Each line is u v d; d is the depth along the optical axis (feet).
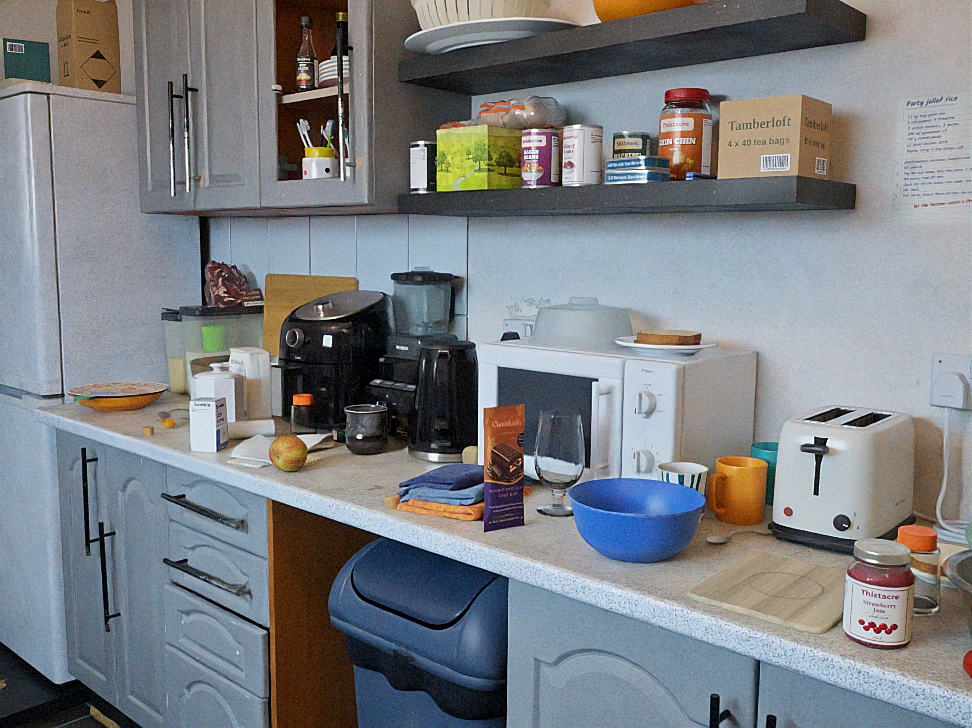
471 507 4.875
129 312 8.923
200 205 7.759
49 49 10.339
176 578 6.852
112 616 7.498
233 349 7.576
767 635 3.500
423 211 6.313
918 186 4.870
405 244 7.582
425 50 6.206
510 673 4.590
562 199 5.497
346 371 7.050
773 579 3.988
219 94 7.424
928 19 4.770
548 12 6.417
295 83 7.252
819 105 4.819
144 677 7.364
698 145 5.406
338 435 6.780
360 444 6.342
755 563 4.190
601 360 5.157
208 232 9.615
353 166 6.336
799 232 5.335
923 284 4.899
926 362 4.924
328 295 7.756
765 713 3.653
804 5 4.414
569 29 5.355
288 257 8.698
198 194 7.765
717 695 3.674
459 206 6.078
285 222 8.681
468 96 6.938
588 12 6.191
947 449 4.741
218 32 7.356
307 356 7.098
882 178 4.994
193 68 7.647
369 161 6.293
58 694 8.736
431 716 5.225
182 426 7.346
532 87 6.547
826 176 4.983
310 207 6.843
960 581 3.266
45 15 10.273
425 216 7.392
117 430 7.162
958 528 4.808
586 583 4.065
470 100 6.957
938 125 4.779
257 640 6.056
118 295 8.826
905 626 3.342
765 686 3.643
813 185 4.662
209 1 7.405
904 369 5.004
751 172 4.842
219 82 7.409
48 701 8.605
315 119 7.425
